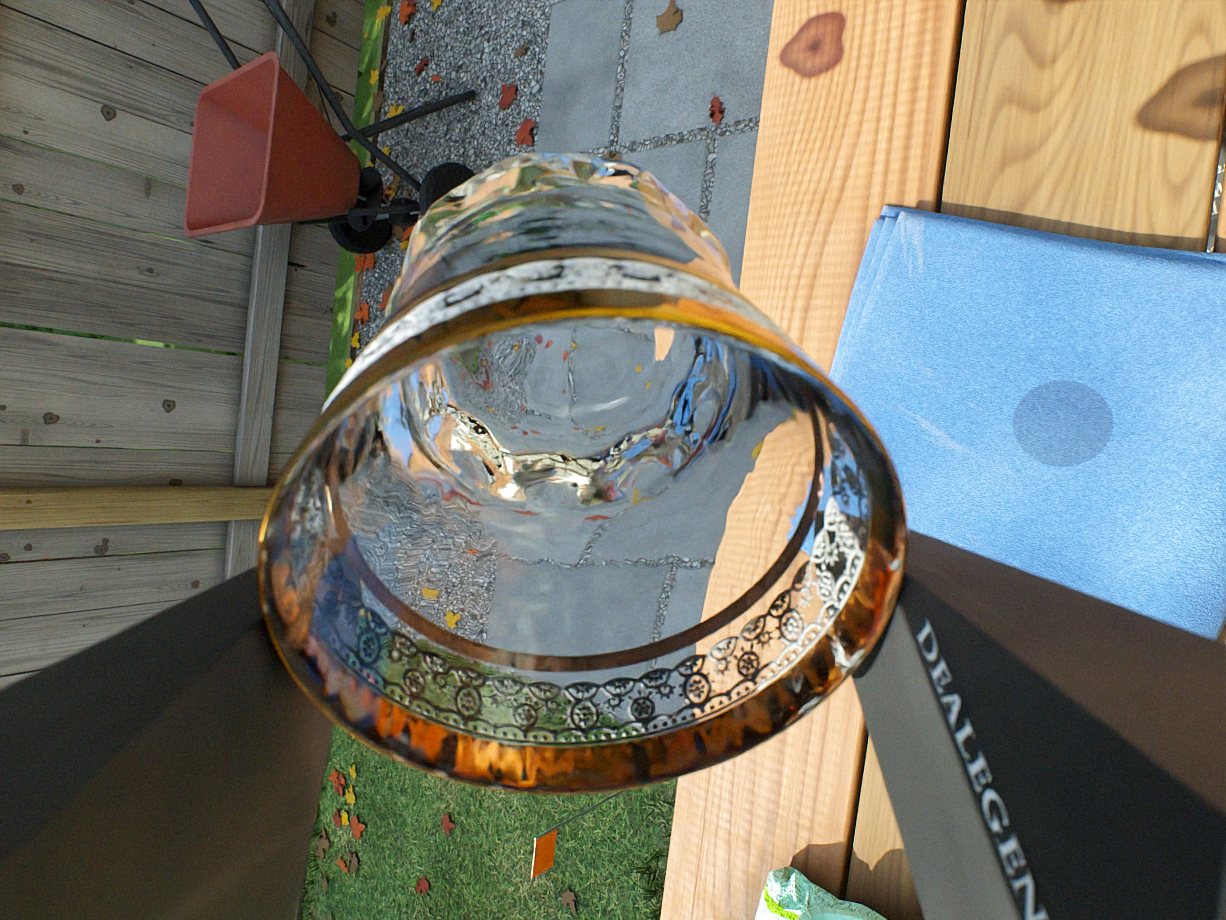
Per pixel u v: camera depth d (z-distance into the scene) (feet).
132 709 0.199
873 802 1.088
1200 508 0.815
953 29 1.057
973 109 1.034
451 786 6.107
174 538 6.502
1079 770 0.182
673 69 4.867
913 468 1.053
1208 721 0.171
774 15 1.252
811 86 1.201
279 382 7.080
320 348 7.367
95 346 5.848
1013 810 0.212
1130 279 0.884
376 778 6.838
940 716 0.255
